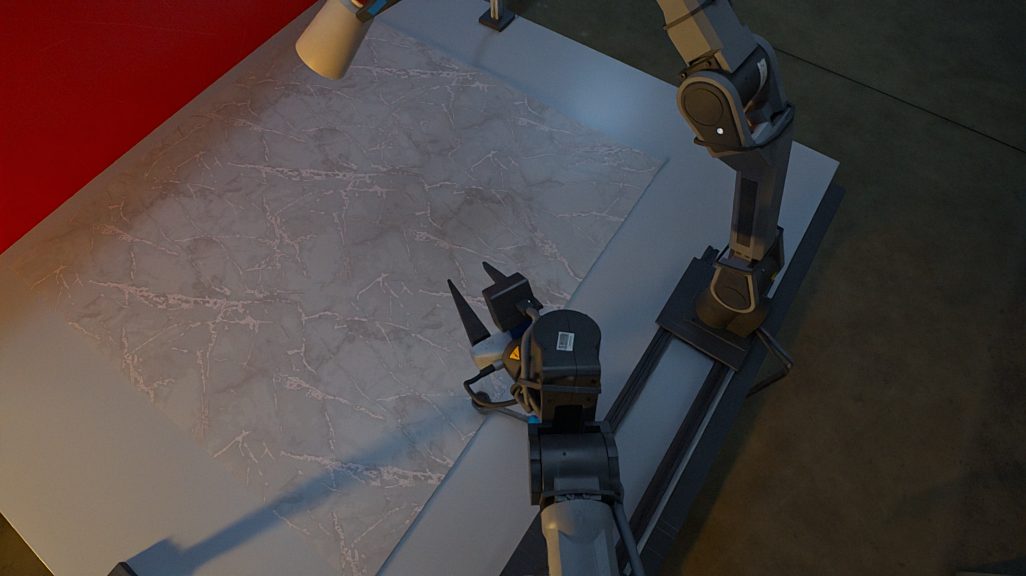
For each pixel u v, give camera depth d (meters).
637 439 0.742
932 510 1.327
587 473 0.399
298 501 0.710
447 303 0.839
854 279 1.626
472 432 0.748
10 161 0.839
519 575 0.646
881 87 1.990
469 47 1.107
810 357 1.516
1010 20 2.156
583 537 0.371
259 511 0.707
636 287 0.849
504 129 1.000
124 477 0.729
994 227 1.703
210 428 0.756
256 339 0.817
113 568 0.668
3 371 0.802
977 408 1.440
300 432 0.752
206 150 0.991
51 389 0.788
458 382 0.781
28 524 0.703
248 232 0.906
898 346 1.526
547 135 0.992
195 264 0.880
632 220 0.906
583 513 0.376
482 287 0.851
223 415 0.765
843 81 2.007
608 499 0.402
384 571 0.673
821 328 1.556
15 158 0.843
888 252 1.667
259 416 0.763
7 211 0.873
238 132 1.009
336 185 0.948
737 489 1.360
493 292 0.484
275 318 0.833
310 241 0.896
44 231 0.917
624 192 0.930
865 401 1.456
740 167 0.535
